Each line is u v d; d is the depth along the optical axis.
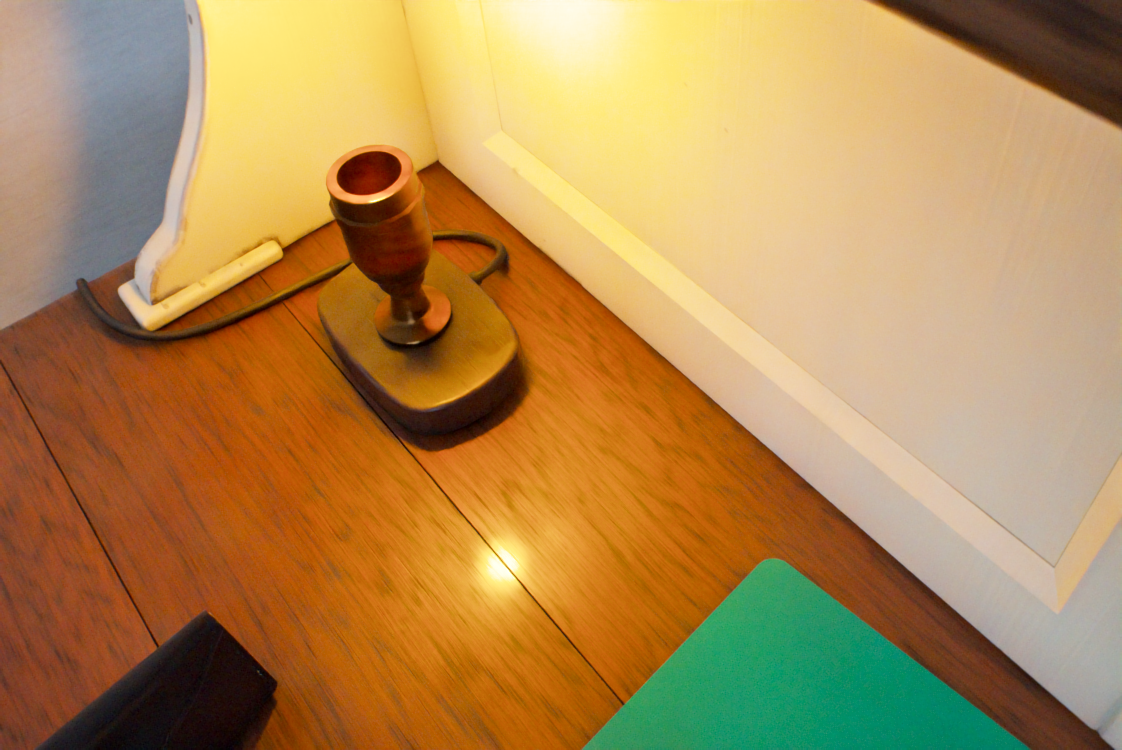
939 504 0.388
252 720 0.417
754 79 0.350
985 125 0.281
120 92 0.755
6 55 0.690
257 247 0.574
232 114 0.515
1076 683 0.374
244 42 0.496
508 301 0.546
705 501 0.459
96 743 0.340
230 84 0.505
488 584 0.444
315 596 0.449
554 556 0.450
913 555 0.419
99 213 0.801
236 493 0.486
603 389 0.504
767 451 0.473
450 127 0.575
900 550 0.425
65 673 0.437
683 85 0.386
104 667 0.437
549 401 0.502
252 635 0.440
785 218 0.379
